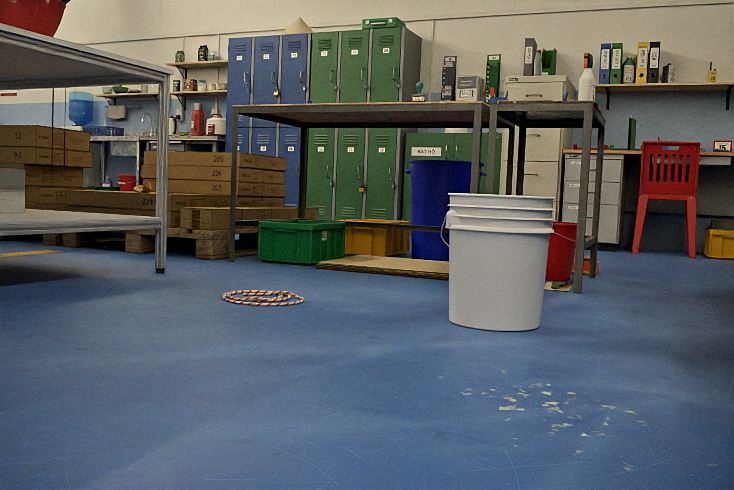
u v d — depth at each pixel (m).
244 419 1.063
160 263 2.777
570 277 3.249
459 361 1.497
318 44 6.202
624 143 5.631
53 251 3.464
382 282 2.786
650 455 0.973
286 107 3.137
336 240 3.531
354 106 3.002
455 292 1.922
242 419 1.062
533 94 5.261
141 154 7.094
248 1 6.995
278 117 3.627
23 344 1.479
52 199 3.950
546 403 1.210
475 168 2.801
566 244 3.055
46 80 2.977
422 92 6.305
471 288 1.870
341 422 1.068
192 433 0.992
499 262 1.831
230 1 7.081
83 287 2.323
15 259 3.051
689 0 5.359
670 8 5.434
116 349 1.474
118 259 3.227
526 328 1.869
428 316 2.043
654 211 5.509
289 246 3.315
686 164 4.993
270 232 3.349
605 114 5.679
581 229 2.666
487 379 1.357
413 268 3.091
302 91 6.292
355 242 3.886
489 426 1.076
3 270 2.665
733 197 5.273
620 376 1.418
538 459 0.945
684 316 2.225
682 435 1.063
